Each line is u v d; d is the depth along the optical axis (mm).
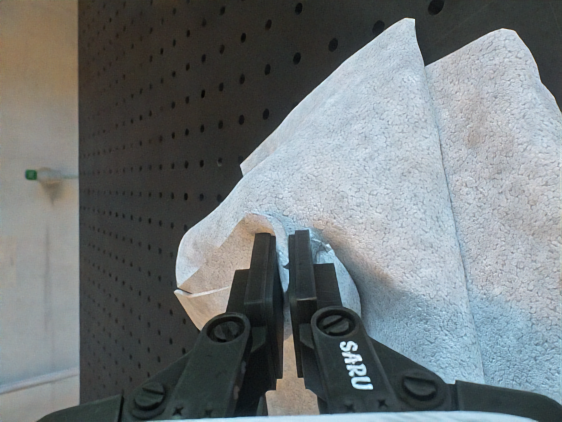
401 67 136
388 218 121
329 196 130
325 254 133
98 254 501
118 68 423
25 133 1074
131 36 389
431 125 128
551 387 99
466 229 128
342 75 162
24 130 1072
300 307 96
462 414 59
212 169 267
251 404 97
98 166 493
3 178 1050
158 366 349
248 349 89
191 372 81
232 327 93
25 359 1117
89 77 520
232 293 113
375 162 127
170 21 316
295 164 143
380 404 70
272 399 213
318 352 82
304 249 116
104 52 463
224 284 157
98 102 488
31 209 1097
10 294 1081
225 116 253
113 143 442
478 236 124
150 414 78
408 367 83
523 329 106
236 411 93
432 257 117
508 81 112
